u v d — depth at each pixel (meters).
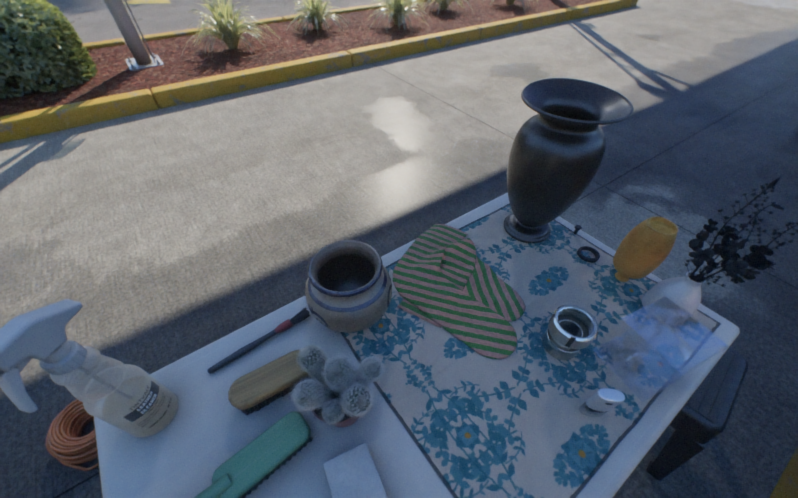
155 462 0.466
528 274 0.704
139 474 0.456
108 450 0.475
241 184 2.155
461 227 0.803
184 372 0.554
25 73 2.695
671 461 1.003
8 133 2.475
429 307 0.637
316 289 0.542
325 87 3.264
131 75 3.175
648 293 0.636
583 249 0.749
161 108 2.912
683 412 0.912
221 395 0.529
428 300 0.648
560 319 0.568
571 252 0.749
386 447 0.481
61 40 2.817
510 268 0.715
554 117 0.532
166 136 2.575
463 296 0.657
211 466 0.463
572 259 0.734
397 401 0.524
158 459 0.468
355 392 0.432
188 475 0.456
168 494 0.441
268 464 0.437
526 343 0.595
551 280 0.693
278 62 3.444
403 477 0.456
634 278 0.654
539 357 0.577
